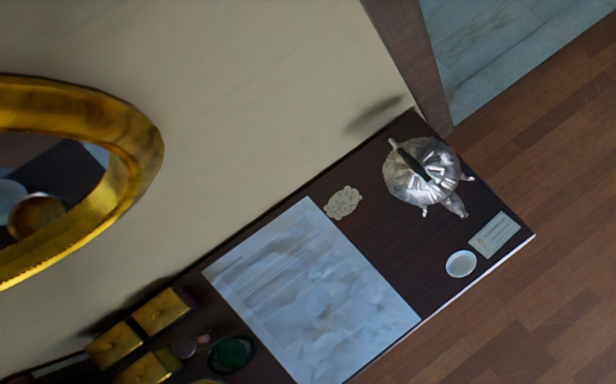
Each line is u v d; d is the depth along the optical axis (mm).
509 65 2343
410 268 1476
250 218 1471
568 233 2236
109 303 1326
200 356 1445
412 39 1047
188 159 910
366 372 2158
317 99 1041
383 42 981
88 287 1141
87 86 599
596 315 2189
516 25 2371
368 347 1446
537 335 2177
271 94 895
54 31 508
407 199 1299
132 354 1439
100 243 984
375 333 1451
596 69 2341
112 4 522
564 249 2227
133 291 1366
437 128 2008
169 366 1393
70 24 512
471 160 2282
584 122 2306
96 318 1366
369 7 817
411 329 1452
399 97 1389
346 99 1145
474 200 1503
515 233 1489
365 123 1393
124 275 1217
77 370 1470
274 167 1228
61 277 1008
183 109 762
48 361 1426
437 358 2165
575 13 2378
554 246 2229
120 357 1373
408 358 2165
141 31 576
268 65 805
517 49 2354
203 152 923
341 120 1245
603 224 2242
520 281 2208
